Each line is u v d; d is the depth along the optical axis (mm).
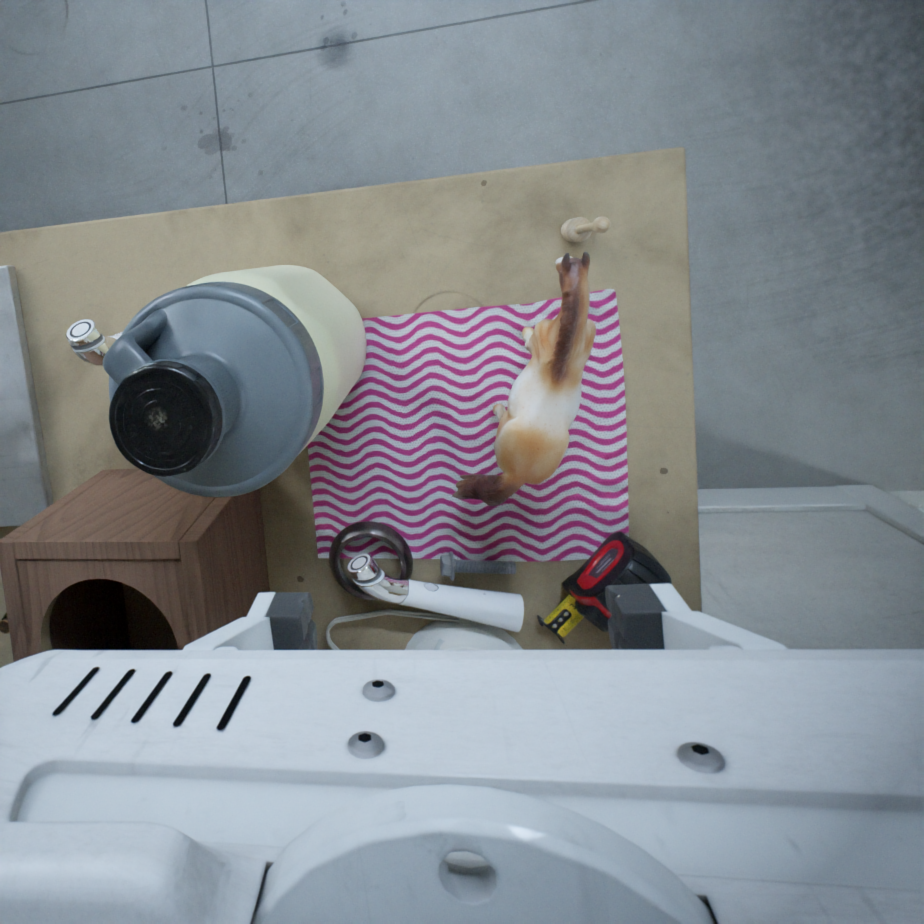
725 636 150
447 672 136
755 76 1239
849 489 1259
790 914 81
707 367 1312
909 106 1194
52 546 571
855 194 1226
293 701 134
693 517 644
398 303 681
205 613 547
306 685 138
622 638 174
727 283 1288
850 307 1248
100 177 1538
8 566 582
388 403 693
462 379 674
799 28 1216
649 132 1287
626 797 105
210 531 572
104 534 574
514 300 656
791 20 1217
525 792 108
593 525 663
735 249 1278
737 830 97
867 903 82
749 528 1176
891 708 112
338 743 121
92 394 767
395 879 86
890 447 1260
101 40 1500
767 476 1311
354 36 1383
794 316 1270
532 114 1327
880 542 1081
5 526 795
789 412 1290
